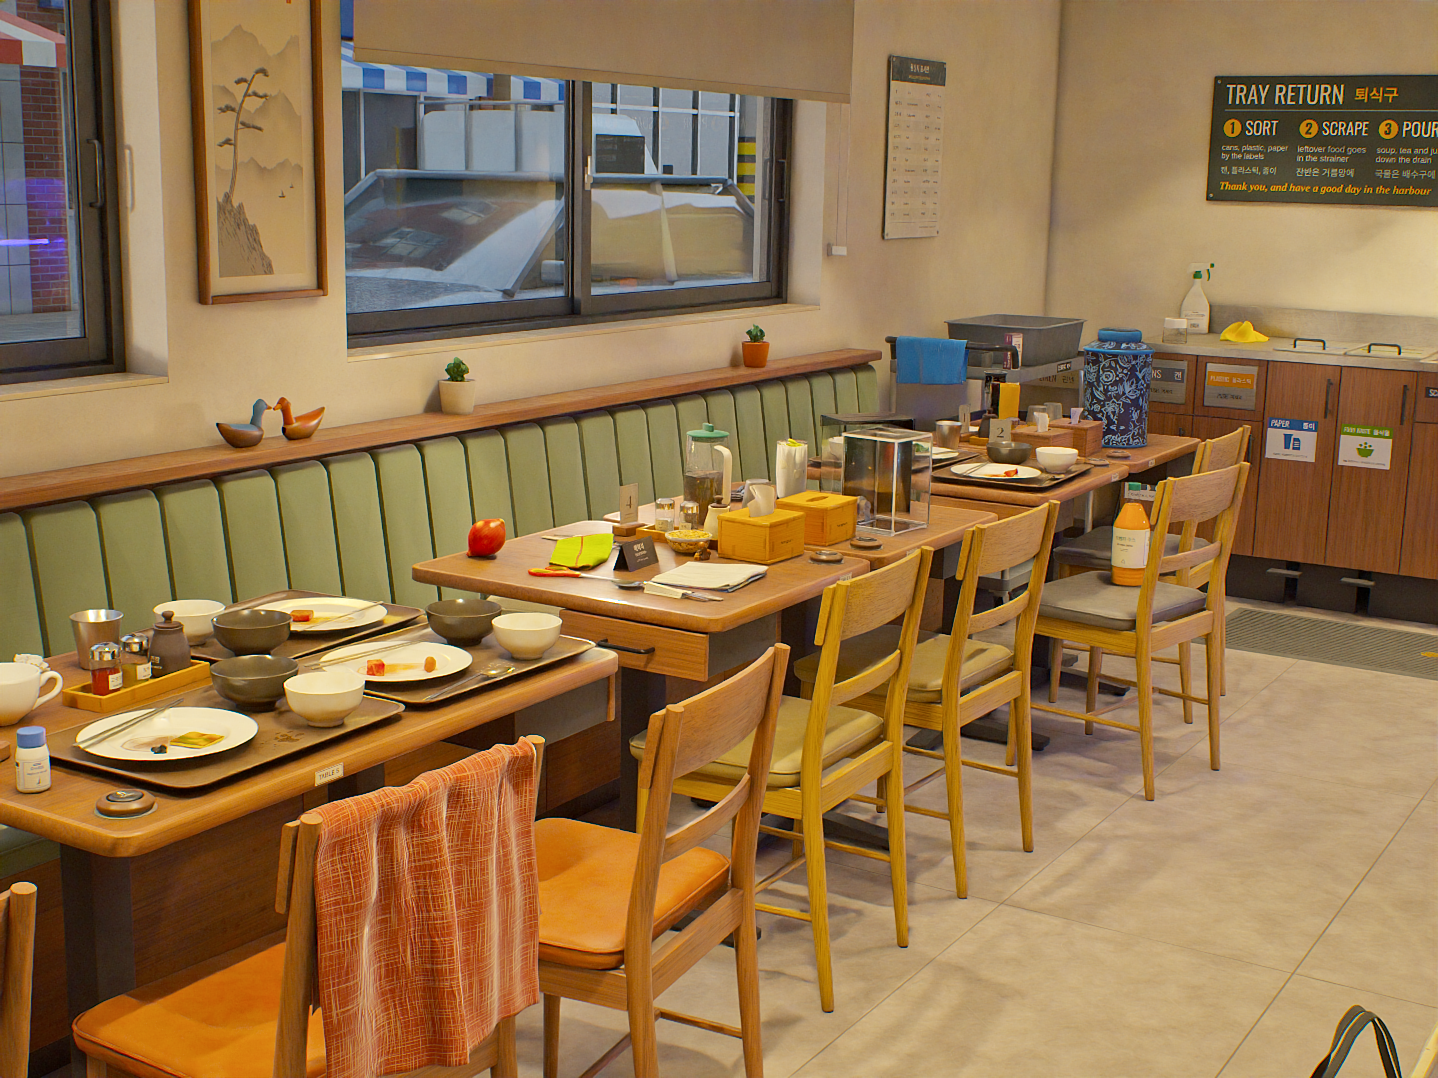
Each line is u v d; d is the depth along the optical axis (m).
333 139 3.886
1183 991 3.418
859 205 5.946
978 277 6.819
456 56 4.091
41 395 3.335
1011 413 5.393
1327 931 3.705
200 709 2.483
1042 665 5.441
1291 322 6.892
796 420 5.495
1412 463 6.178
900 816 3.545
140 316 3.597
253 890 3.306
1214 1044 3.212
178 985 2.323
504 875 2.221
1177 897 3.863
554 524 4.496
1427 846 4.191
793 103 5.740
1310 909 3.815
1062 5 7.182
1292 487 6.401
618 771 4.289
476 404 4.401
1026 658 4.037
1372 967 3.540
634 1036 2.495
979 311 6.865
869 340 6.124
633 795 3.622
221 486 3.595
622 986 2.489
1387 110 6.603
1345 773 4.693
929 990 3.399
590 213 4.927
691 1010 3.297
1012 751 4.680
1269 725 5.091
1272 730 5.045
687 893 2.678
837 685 3.240
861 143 5.906
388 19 3.892
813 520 3.761
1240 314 6.987
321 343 3.929
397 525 4.006
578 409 4.542
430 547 4.101
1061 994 3.394
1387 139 6.619
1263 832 4.257
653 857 2.433
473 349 4.366
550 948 2.508
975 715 3.860
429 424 4.071
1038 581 3.992
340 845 1.990
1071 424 5.044
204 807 2.175
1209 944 3.630
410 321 4.416
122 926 2.497
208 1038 2.185
